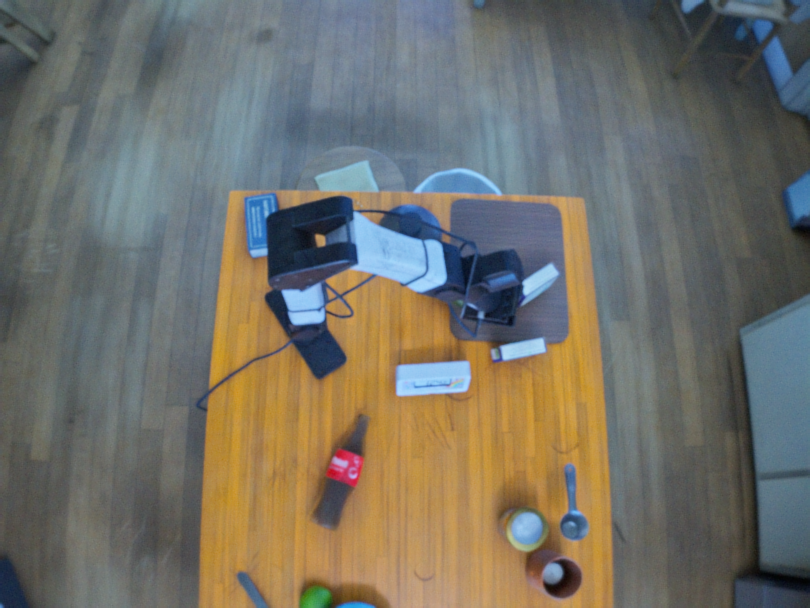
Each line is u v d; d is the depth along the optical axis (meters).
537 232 1.168
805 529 1.389
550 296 1.126
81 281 1.913
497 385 1.071
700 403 1.851
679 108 2.241
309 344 1.072
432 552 0.972
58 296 1.892
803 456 1.445
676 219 2.071
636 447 1.800
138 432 1.760
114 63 2.222
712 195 2.113
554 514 0.998
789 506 1.481
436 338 1.096
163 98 2.165
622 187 2.103
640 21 2.394
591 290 1.137
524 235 1.165
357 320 1.101
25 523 1.640
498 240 1.160
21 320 1.858
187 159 2.078
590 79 2.263
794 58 2.167
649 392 1.859
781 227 2.085
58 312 1.874
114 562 1.623
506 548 0.978
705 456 1.793
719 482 1.765
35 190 2.022
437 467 1.020
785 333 1.577
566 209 1.193
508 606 0.944
